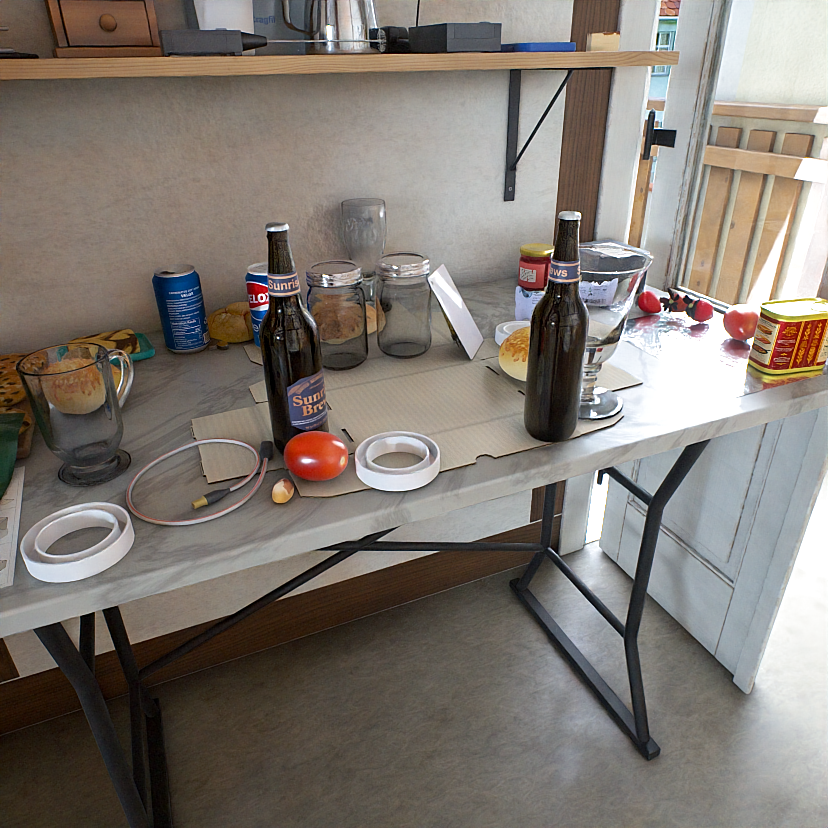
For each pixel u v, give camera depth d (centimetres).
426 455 65.9
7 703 123.2
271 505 62.5
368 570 145.5
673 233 125.1
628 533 157.5
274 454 70.1
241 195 100.5
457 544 129.9
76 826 110.6
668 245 126.7
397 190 110.1
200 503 61.7
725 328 96.5
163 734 125.1
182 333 93.1
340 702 131.3
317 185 104.5
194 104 92.7
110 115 89.3
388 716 128.3
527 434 73.0
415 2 98.4
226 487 65.2
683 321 104.2
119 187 93.5
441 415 77.2
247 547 57.2
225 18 72.7
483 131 111.6
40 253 93.2
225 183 98.9
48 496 64.3
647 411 77.9
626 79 116.8
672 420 75.9
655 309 106.5
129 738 124.9
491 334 100.6
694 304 101.6
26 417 74.2
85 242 94.8
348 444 71.7
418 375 87.2
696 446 92.4
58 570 52.9
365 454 69.1
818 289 100.6
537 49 83.4
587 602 154.4
